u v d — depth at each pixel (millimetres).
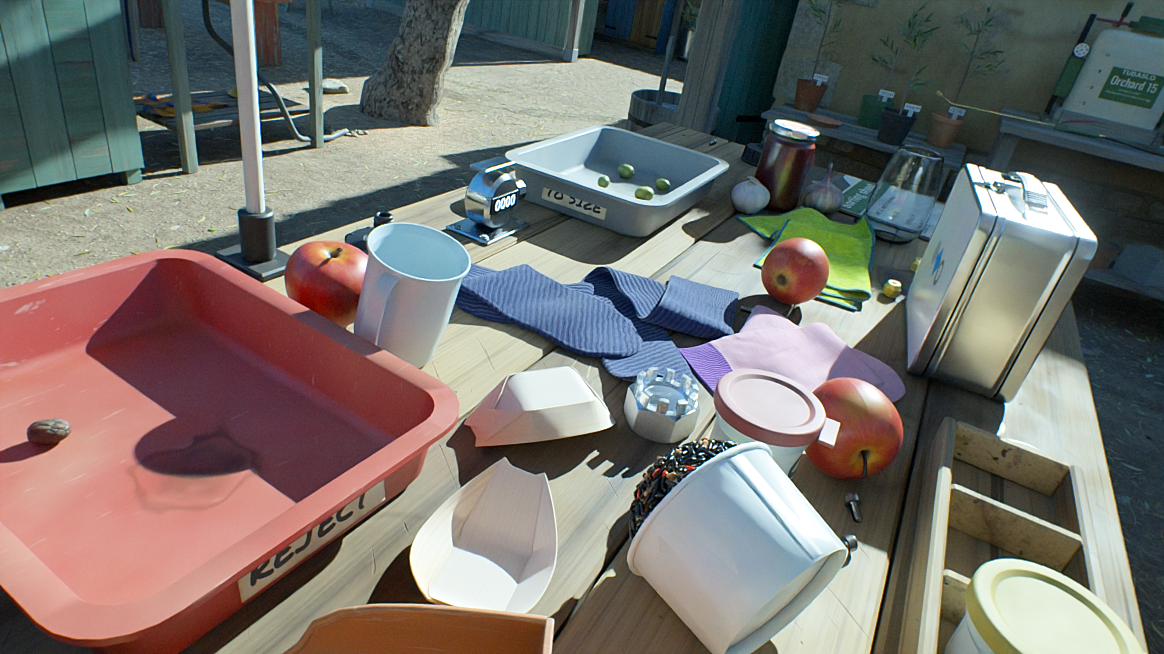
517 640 271
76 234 2334
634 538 334
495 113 4655
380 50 5846
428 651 275
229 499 371
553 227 790
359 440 428
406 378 413
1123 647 300
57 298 439
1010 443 487
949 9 3426
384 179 3246
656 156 1008
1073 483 460
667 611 361
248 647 307
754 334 608
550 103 5176
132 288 477
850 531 435
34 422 379
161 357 466
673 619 357
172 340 484
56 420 382
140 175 2759
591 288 634
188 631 292
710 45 1916
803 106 3638
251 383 458
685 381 497
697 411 484
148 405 424
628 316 622
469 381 507
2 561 269
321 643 270
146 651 280
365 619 263
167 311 501
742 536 308
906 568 415
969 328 583
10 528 335
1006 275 556
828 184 983
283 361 467
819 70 3800
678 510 322
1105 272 3089
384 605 257
